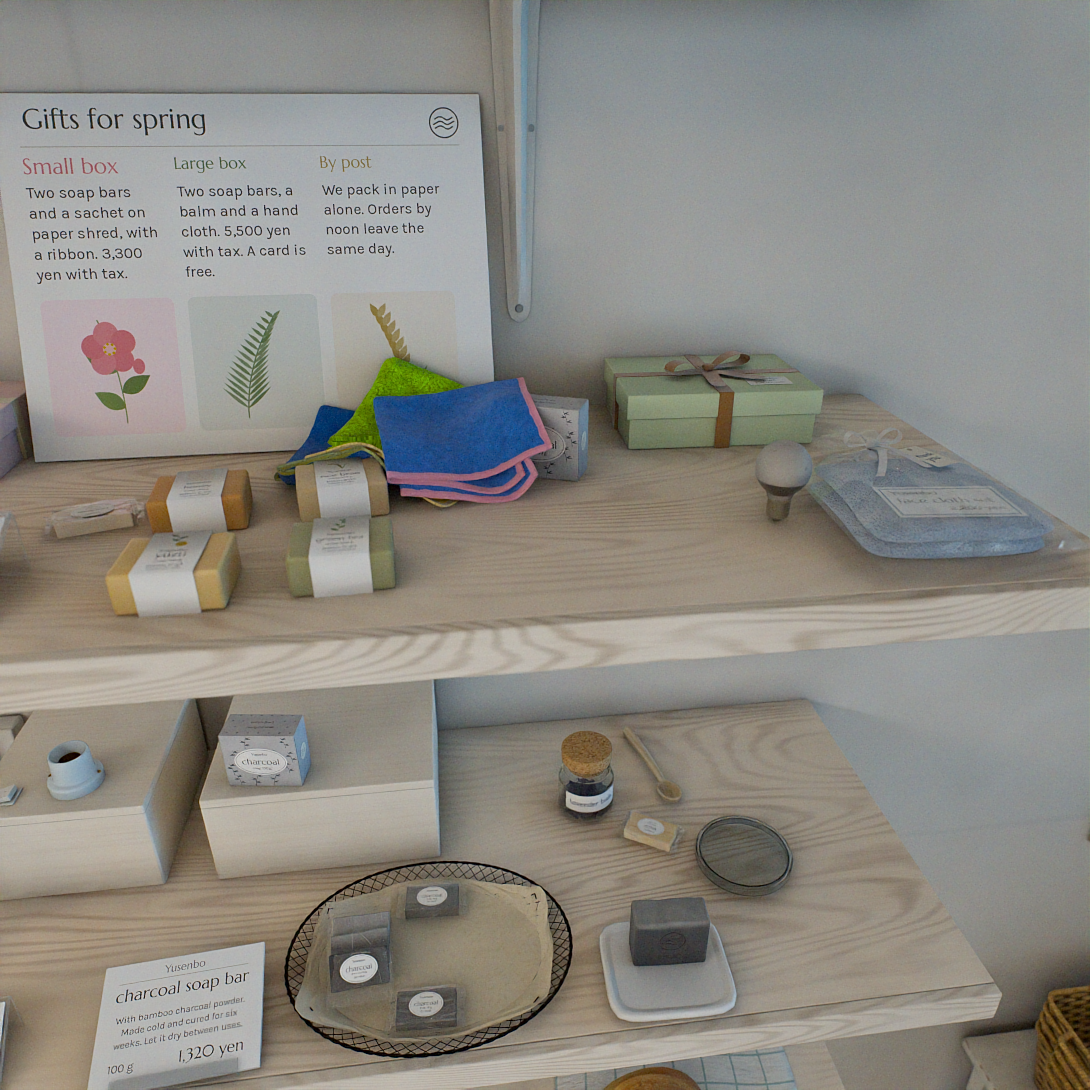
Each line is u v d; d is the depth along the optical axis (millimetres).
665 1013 695
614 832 889
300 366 738
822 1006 714
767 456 589
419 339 748
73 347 714
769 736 1026
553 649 499
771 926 785
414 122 724
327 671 486
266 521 620
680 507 641
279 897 815
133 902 810
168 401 729
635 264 815
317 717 896
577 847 870
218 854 817
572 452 674
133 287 713
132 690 474
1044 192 835
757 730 1036
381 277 737
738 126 770
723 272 829
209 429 736
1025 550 557
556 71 731
